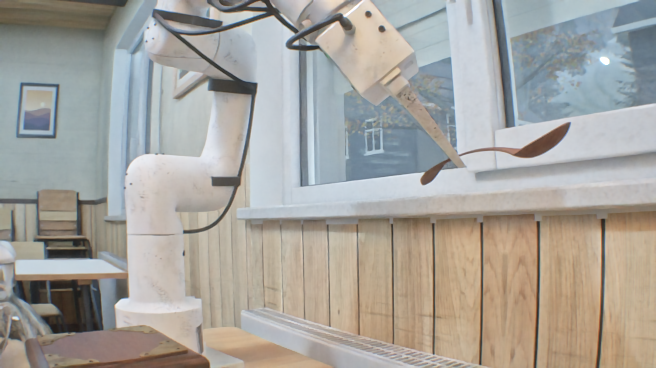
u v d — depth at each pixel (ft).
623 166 1.958
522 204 1.979
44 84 11.950
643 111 1.803
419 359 2.294
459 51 2.706
